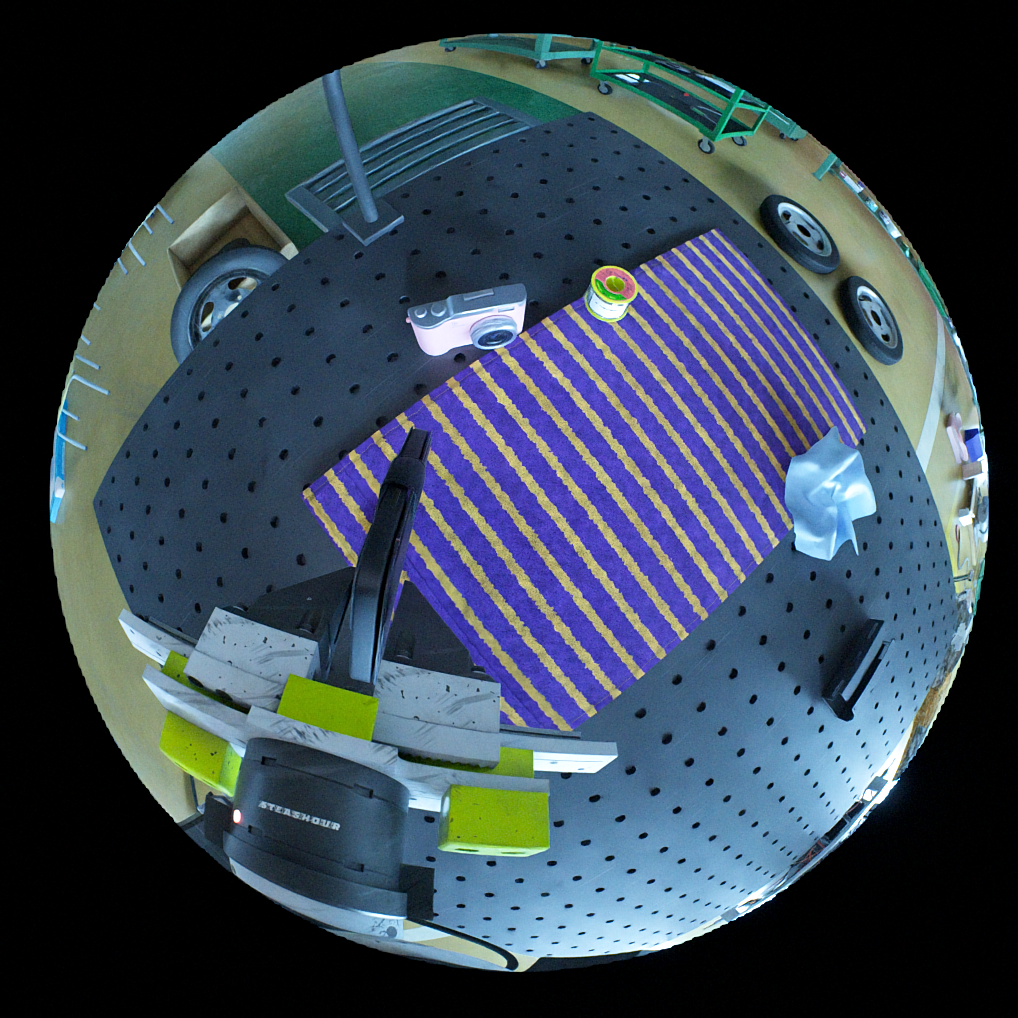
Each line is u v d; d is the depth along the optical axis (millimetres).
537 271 444
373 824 87
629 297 399
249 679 108
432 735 118
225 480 401
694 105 1311
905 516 447
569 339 433
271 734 92
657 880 376
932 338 1477
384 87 1417
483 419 419
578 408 425
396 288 433
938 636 436
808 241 1340
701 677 409
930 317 1512
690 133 1463
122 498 387
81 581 1061
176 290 1224
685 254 456
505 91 1428
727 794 395
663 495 421
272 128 1362
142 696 1049
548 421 422
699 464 427
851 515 429
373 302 430
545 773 390
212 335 416
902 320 1440
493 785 110
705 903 369
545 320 433
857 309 1292
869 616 428
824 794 398
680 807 395
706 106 1324
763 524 425
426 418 416
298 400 414
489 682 141
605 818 386
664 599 411
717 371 440
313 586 165
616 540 414
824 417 445
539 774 389
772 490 430
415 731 117
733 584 417
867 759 406
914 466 458
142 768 969
